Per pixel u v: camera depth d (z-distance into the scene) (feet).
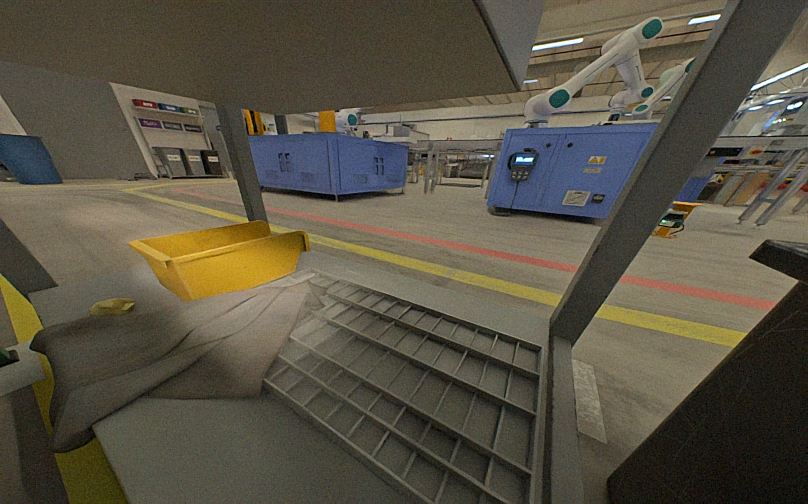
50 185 9.262
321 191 8.014
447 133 28.346
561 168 5.922
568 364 1.066
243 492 0.587
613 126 5.157
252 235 1.839
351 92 1.079
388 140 8.713
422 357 0.985
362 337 1.050
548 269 3.275
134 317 1.143
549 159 5.967
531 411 0.741
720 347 1.904
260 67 0.828
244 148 2.046
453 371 0.924
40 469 1.012
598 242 1.002
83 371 0.882
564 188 6.064
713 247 4.621
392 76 0.863
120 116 12.205
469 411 0.752
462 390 0.847
